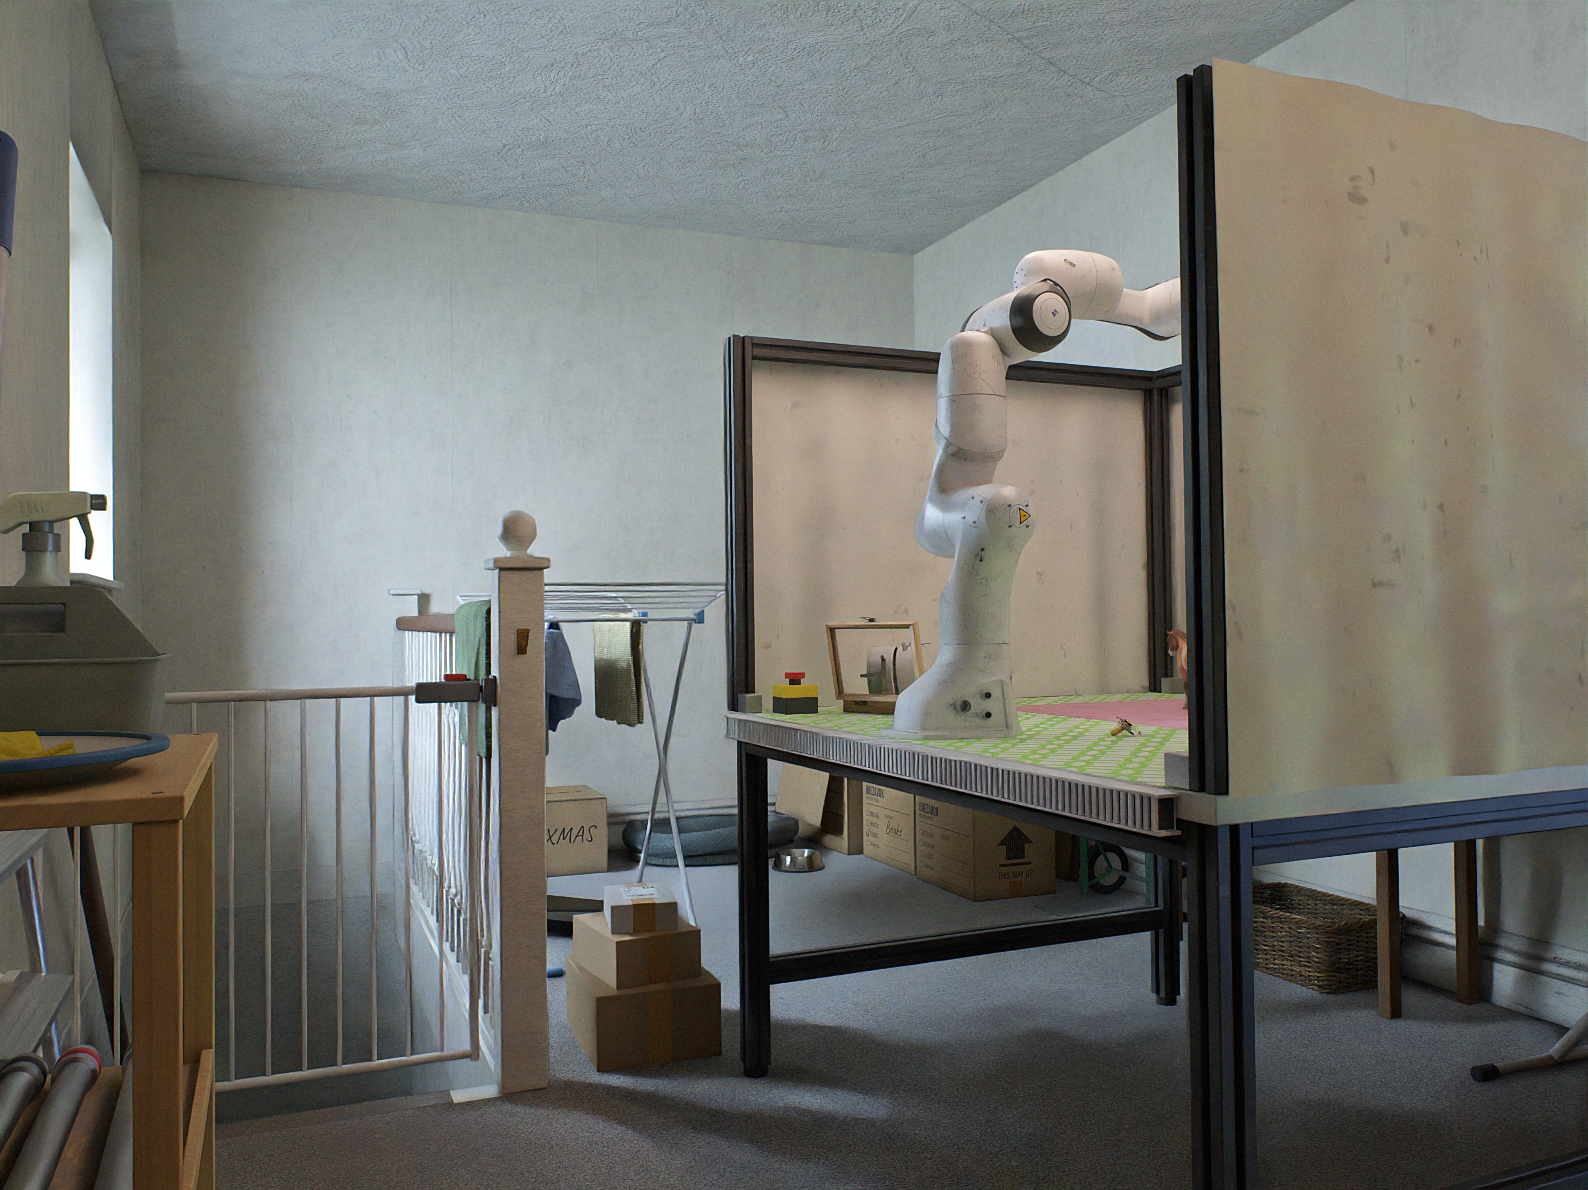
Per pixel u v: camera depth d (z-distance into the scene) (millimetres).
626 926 2604
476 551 4741
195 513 4378
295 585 4497
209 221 4416
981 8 3257
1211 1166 1311
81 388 3550
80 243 3558
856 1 3212
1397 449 1363
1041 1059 2545
